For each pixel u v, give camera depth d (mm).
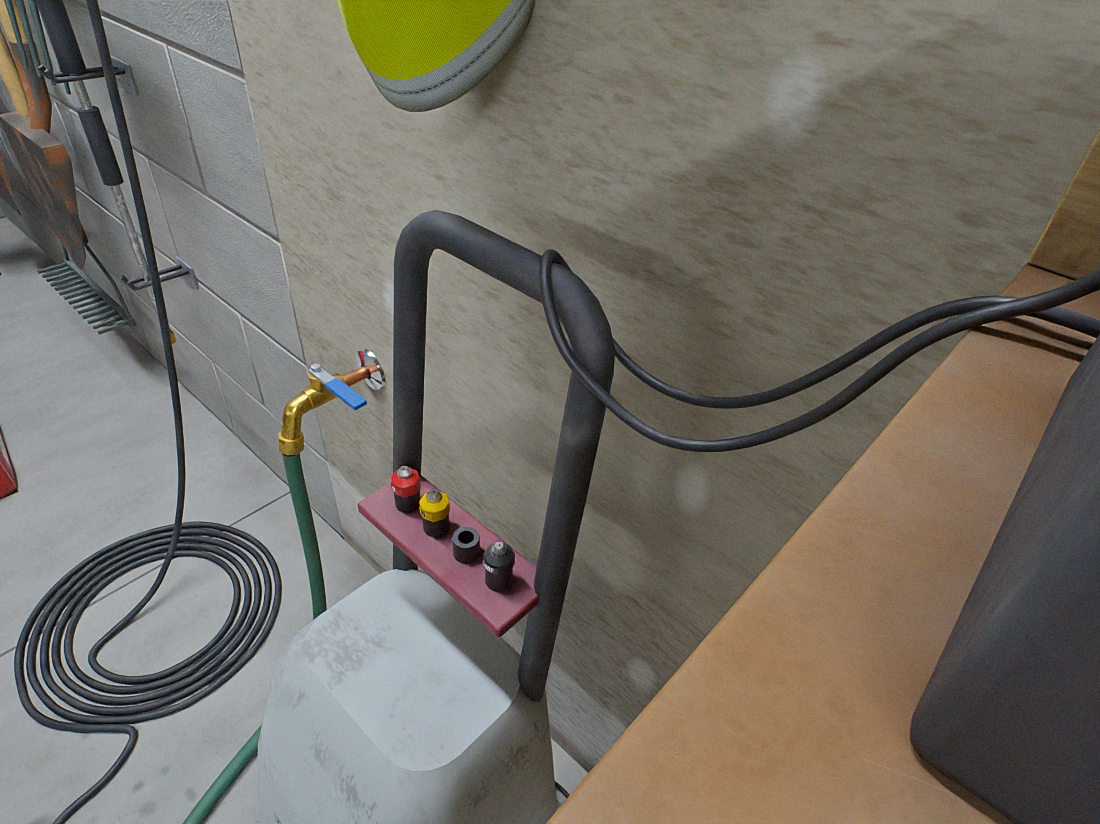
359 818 534
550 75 484
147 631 1132
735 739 141
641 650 746
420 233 448
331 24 627
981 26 309
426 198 647
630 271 515
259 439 1387
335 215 777
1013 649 112
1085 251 302
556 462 442
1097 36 284
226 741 1005
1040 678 111
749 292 453
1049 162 314
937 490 201
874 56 343
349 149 698
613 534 684
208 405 1545
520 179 551
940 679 133
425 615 615
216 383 1421
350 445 1061
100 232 1514
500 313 648
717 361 497
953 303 290
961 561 181
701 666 153
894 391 414
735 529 562
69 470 1396
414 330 505
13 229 2165
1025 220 330
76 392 1582
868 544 183
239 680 1077
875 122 356
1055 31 292
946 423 225
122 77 1015
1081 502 103
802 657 156
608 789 132
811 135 381
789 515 515
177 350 1515
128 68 988
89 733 1002
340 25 619
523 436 716
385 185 683
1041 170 317
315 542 950
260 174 861
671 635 694
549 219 549
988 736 123
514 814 601
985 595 140
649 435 380
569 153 504
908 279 380
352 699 552
